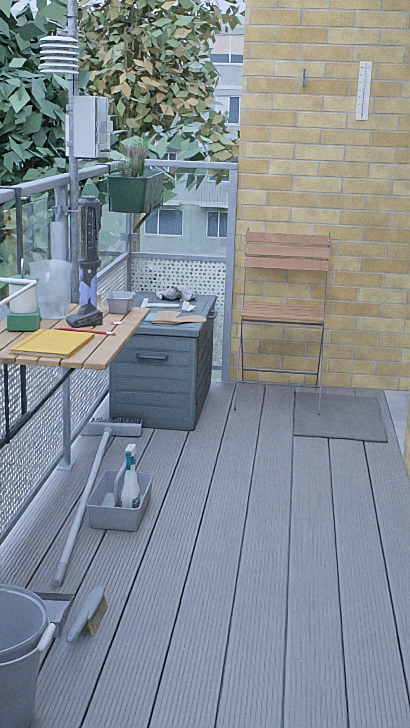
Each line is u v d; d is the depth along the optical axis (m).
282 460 3.500
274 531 2.906
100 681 2.113
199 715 2.007
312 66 4.066
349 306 4.355
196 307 3.966
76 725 1.960
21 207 2.536
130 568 2.641
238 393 4.315
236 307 4.417
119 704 2.034
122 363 3.727
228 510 3.044
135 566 2.653
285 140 4.169
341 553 2.776
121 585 2.542
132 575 2.598
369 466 3.471
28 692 1.900
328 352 4.430
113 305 2.525
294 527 2.939
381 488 3.270
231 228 4.266
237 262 4.354
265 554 2.753
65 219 3.094
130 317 2.504
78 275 3.159
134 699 2.056
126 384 3.748
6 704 1.853
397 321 4.350
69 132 3.017
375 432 3.814
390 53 4.015
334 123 4.125
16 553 2.702
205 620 2.382
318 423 3.914
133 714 2.002
